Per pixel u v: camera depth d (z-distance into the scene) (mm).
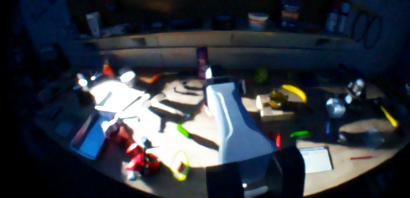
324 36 577
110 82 778
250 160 101
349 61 803
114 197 649
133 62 937
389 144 259
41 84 729
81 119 485
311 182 283
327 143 391
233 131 138
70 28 667
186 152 427
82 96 536
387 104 443
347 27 662
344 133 381
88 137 409
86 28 759
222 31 614
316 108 557
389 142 266
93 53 890
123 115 554
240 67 900
